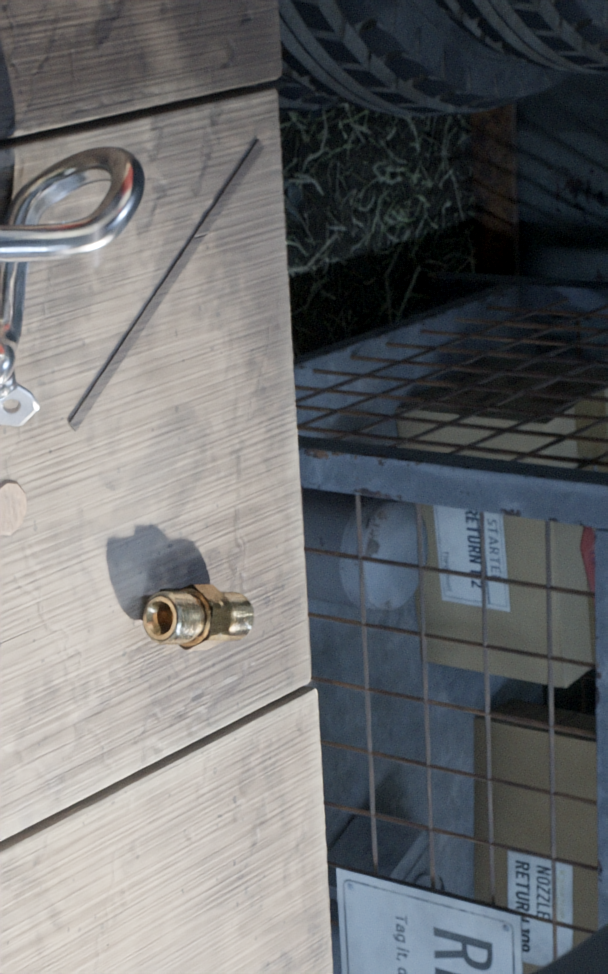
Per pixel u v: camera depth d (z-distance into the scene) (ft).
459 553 6.718
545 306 6.839
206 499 2.083
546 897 7.279
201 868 2.175
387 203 7.001
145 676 2.064
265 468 2.139
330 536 6.108
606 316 6.659
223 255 2.039
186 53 1.953
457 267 7.339
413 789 7.091
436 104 5.637
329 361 6.380
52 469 1.925
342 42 5.330
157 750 2.096
